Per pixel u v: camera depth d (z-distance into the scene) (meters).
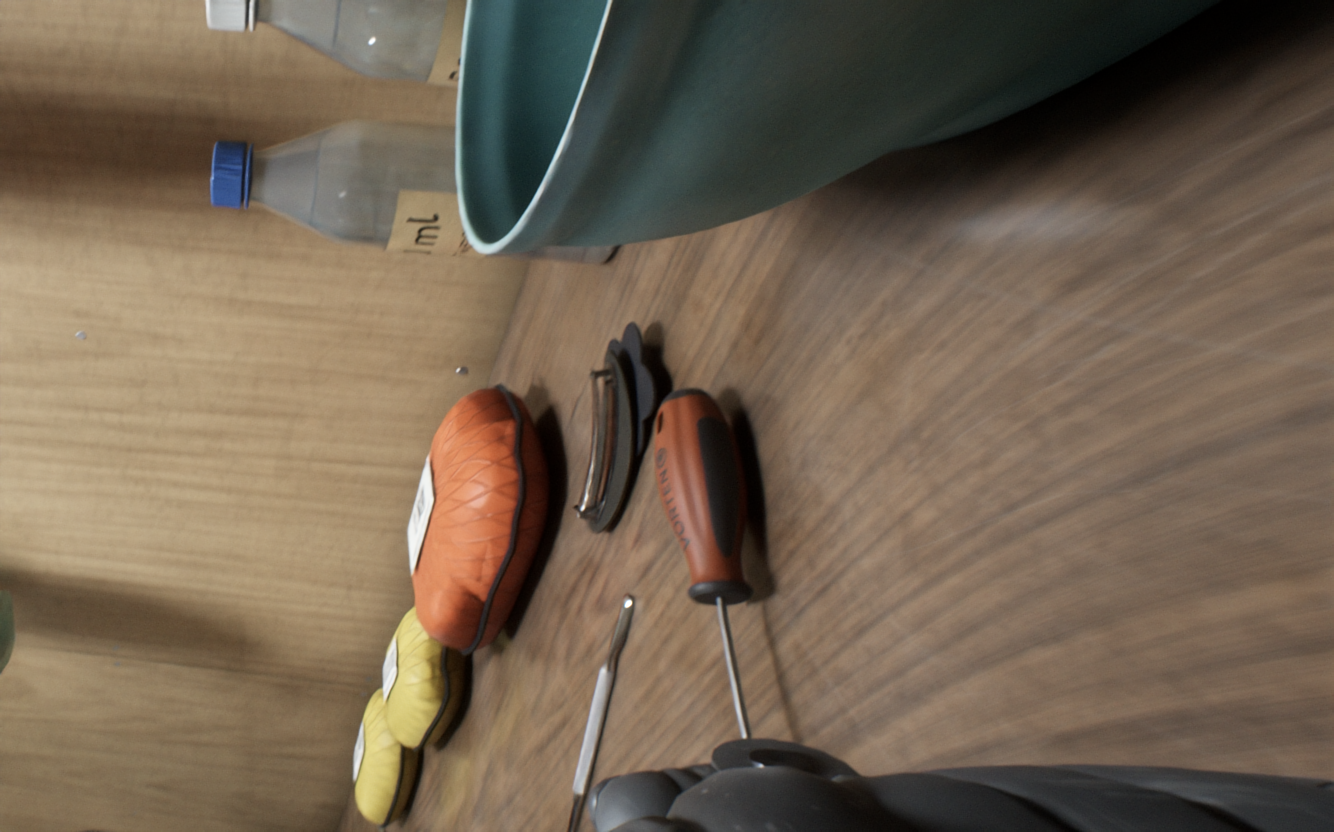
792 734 0.243
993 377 0.196
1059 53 0.185
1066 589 0.182
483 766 0.540
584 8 0.282
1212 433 0.170
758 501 0.268
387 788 0.730
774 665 0.252
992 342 0.198
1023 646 0.188
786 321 0.263
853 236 0.239
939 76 0.171
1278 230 0.171
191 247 0.584
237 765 1.153
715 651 0.284
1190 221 0.178
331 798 1.190
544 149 0.280
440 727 0.615
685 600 0.307
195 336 0.638
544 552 0.466
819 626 0.235
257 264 0.587
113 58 0.500
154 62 0.499
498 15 0.288
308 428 0.691
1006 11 0.164
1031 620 0.187
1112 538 0.178
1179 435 0.173
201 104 0.513
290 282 0.593
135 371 0.671
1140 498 0.175
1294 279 0.168
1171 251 0.178
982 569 0.194
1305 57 0.176
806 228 0.258
